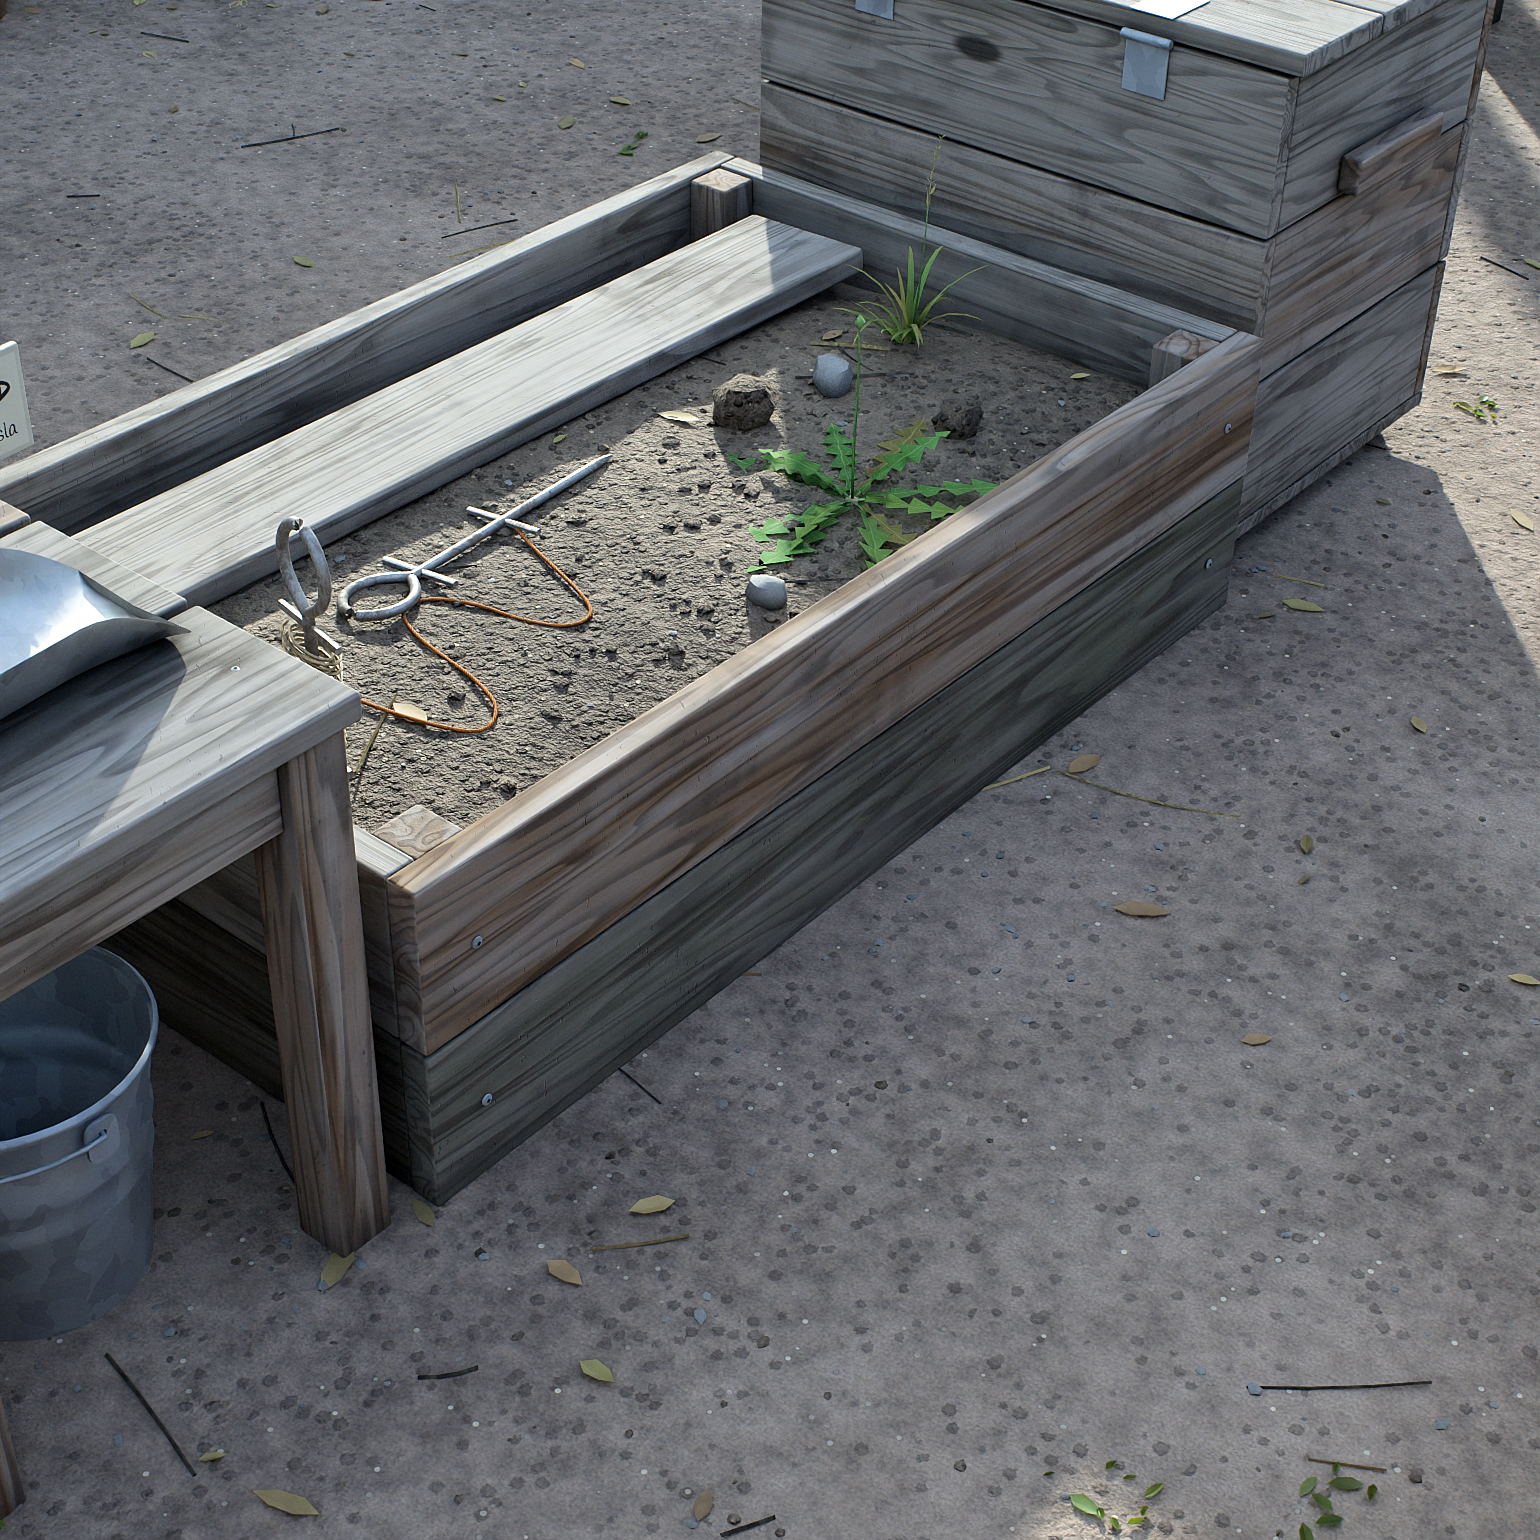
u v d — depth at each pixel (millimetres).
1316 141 2248
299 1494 1564
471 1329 1673
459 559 2022
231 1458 1585
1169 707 2275
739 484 2117
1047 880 2070
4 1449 1520
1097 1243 1746
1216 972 1980
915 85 2420
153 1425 1605
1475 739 2243
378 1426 1607
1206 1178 1798
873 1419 1620
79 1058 1726
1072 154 2339
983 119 2386
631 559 2026
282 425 2214
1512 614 2413
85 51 3527
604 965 1806
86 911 1411
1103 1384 1646
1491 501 2587
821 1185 1786
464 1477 1577
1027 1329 1683
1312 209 2296
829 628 1866
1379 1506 1572
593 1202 1768
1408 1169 1810
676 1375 1646
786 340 2341
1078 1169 1803
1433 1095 1872
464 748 1817
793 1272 1719
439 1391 1631
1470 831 2133
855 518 2090
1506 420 2727
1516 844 2120
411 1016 1667
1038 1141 1826
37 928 1386
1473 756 2222
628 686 1897
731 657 1826
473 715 1848
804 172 2559
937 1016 1933
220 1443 1594
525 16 3673
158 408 2112
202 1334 1665
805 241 2442
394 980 1664
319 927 1560
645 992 1864
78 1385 1628
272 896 1561
